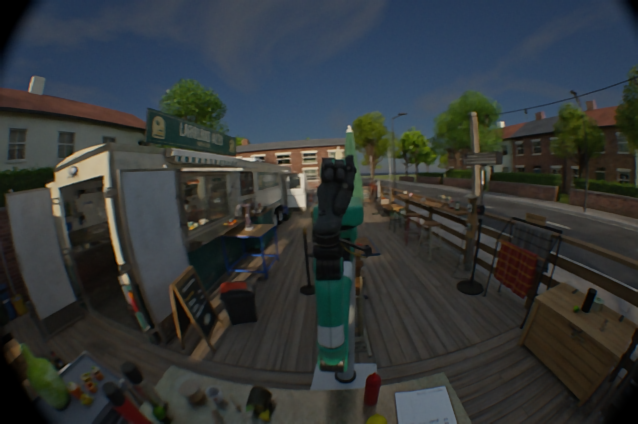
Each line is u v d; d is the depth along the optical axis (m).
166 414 0.358
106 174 1.214
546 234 1.452
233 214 3.919
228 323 2.087
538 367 0.847
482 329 1.638
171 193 1.979
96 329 1.235
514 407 0.626
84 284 1.531
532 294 1.619
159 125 1.898
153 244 1.651
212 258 3.046
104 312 1.602
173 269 1.903
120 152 1.322
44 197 0.956
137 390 0.325
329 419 0.488
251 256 4.303
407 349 1.642
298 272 3.549
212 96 10.443
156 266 1.649
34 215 0.775
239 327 2.039
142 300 1.445
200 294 1.816
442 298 2.396
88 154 1.174
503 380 0.929
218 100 11.530
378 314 2.275
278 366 1.518
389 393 0.584
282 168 8.974
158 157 1.901
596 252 0.814
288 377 1.394
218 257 3.248
